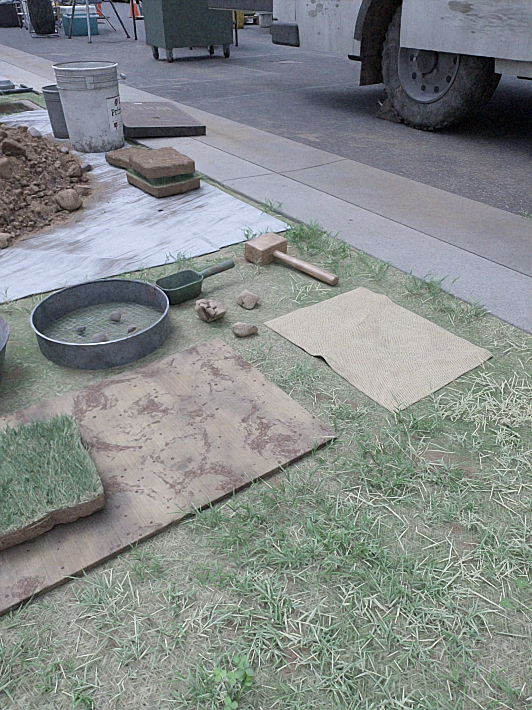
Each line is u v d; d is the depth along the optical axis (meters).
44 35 8.231
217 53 6.229
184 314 1.427
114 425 1.057
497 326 1.353
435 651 0.705
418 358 1.254
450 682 0.682
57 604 0.769
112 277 1.605
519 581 0.741
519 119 3.319
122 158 2.448
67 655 0.711
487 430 1.058
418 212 2.042
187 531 0.869
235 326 1.320
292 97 3.957
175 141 2.888
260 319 1.404
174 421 1.066
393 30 3.013
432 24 2.721
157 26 5.453
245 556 0.828
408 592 0.781
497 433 1.051
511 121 3.275
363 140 2.918
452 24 2.635
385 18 3.123
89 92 2.562
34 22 7.871
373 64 3.285
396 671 0.693
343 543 0.832
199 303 1.380
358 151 2.736
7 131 2.927
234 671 0.691
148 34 5.657
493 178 2.363
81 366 1.225
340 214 1.993
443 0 2.628
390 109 3.270
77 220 1.968
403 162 2.572
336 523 0.876
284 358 1.260
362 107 3.645
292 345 1.305
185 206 2.079
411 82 3.089
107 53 6.287
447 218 1.988
